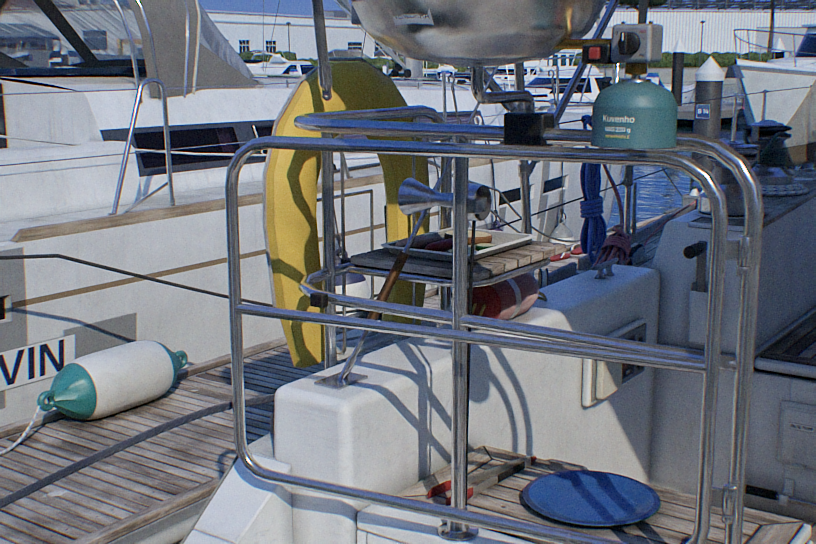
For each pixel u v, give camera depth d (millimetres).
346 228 6141
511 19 1327
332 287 2145
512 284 2418
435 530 1850
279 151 2124
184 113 6015
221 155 6082
